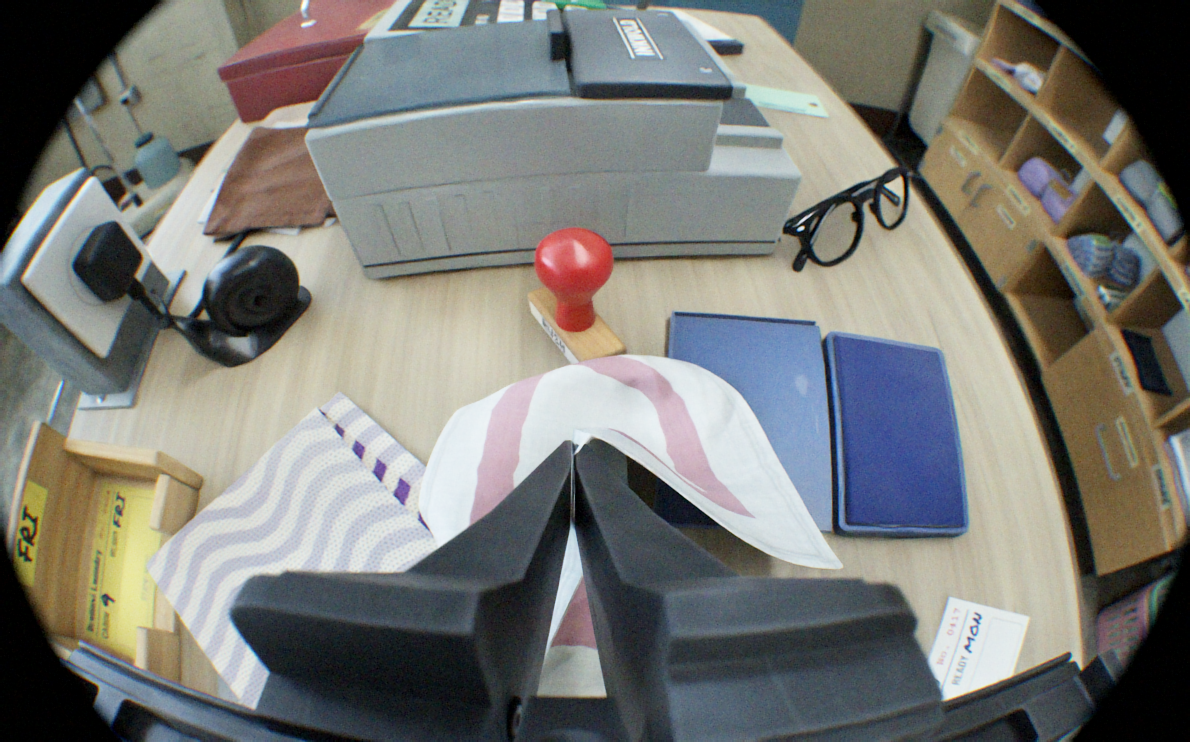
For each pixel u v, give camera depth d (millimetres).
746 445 223
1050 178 1114
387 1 374
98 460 186
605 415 236
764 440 224
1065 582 193
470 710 51
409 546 205
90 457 183
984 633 184
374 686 51
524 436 218
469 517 202
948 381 244
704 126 205
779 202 251
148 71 1252
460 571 71
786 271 291
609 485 101
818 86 430
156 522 179
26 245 142
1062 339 1300
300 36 337
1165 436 776
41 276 152
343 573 55
